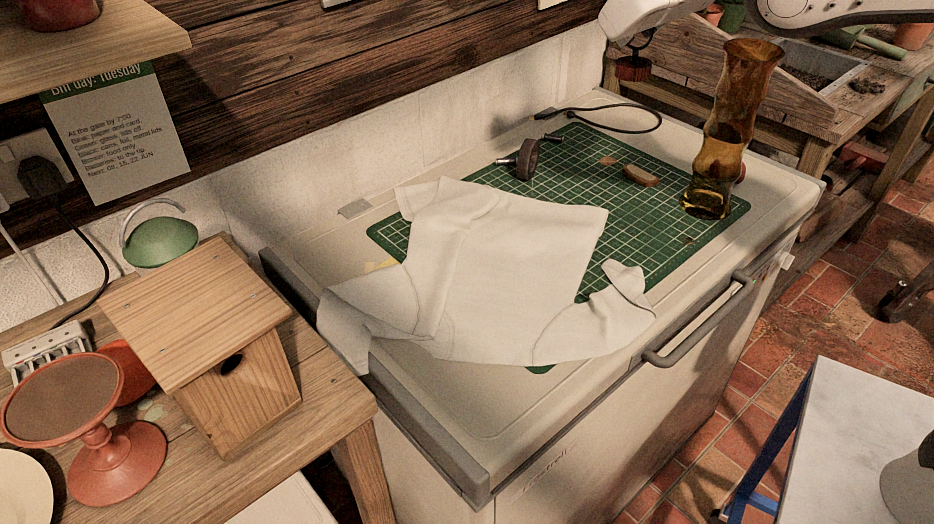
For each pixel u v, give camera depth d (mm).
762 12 559
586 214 1078
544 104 1525
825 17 535
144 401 778
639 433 1193
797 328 1992
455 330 903
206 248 679
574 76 1551
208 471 703
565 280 975
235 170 1030
